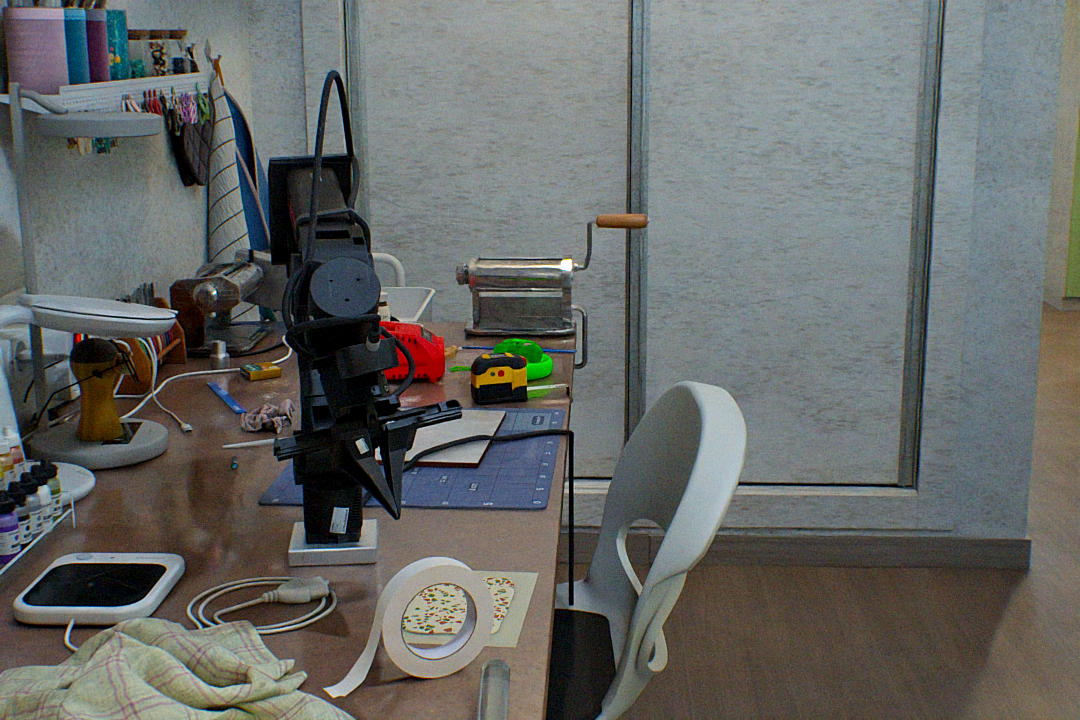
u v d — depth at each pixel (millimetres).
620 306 3450
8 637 1302
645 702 2795
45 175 2090
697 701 2798
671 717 2734
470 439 1863
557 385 2154
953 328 3357
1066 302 6644
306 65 3282
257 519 1611
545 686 1201
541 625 1320
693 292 3397
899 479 3477
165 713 1059
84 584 1371
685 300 3402
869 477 3481
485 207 3410
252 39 3285
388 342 1214
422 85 3352
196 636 1287
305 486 1481
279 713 1134
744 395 3448
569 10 3301
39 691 1142
